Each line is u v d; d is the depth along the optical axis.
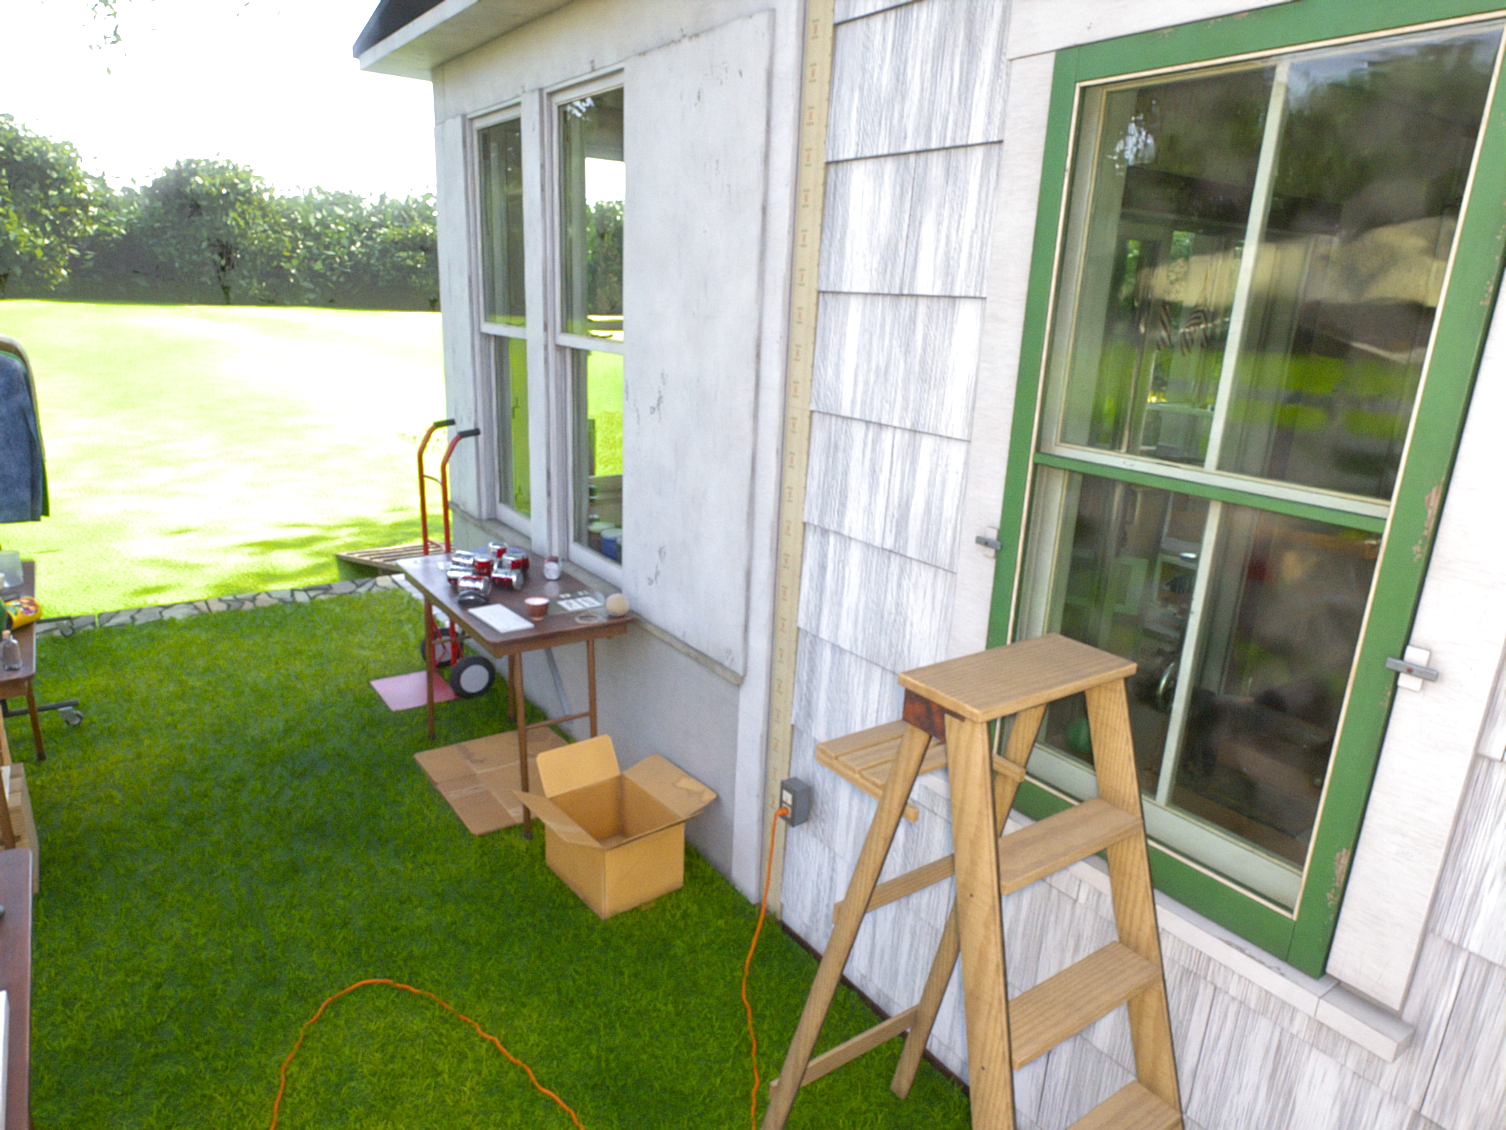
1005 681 1.431
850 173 2.162
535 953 2.609
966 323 1.945
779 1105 1.868
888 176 2.068
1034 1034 1.410
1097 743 1.581
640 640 3.249
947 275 1.960
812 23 2.185
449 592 3.247
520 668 3.001
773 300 2.400
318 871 2.932
